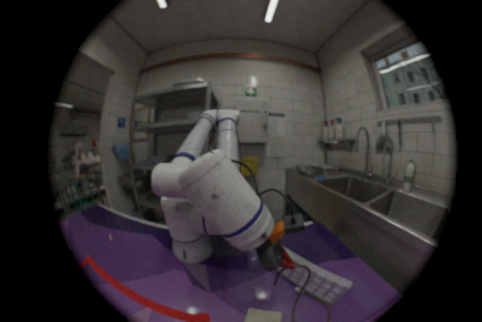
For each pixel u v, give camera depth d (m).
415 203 0.234
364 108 0.782
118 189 0.853
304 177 1.021
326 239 0.445
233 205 0.153
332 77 1.138
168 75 1.111
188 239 0.332
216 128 1.212
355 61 0.696
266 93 1.306
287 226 0.175
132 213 0.951
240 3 0.550
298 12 0.611
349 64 0.794
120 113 0.852
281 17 0.741
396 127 0.466
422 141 0.234
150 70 1.042
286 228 0.171
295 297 0.185
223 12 0.662
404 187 0.358
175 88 0.768
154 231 0.439
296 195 1.135
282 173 1.427
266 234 0.160
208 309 0.138
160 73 1.084
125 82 0.782
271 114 1.335
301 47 1.252
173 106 1.134
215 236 0.518
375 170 0.710
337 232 0.520
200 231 0.337
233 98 1.266
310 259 0.345
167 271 0.238
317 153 1.466
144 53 0.890
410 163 0.330
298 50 1.288
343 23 0.533
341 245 0.372
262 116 1.178
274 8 0.586
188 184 0.145
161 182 0.234
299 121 1.390
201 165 0.148
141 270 0.183
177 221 0.315
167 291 0.154
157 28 0.586
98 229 0.207
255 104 1.157
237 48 1.190
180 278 0.230
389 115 0.516
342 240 0.461
